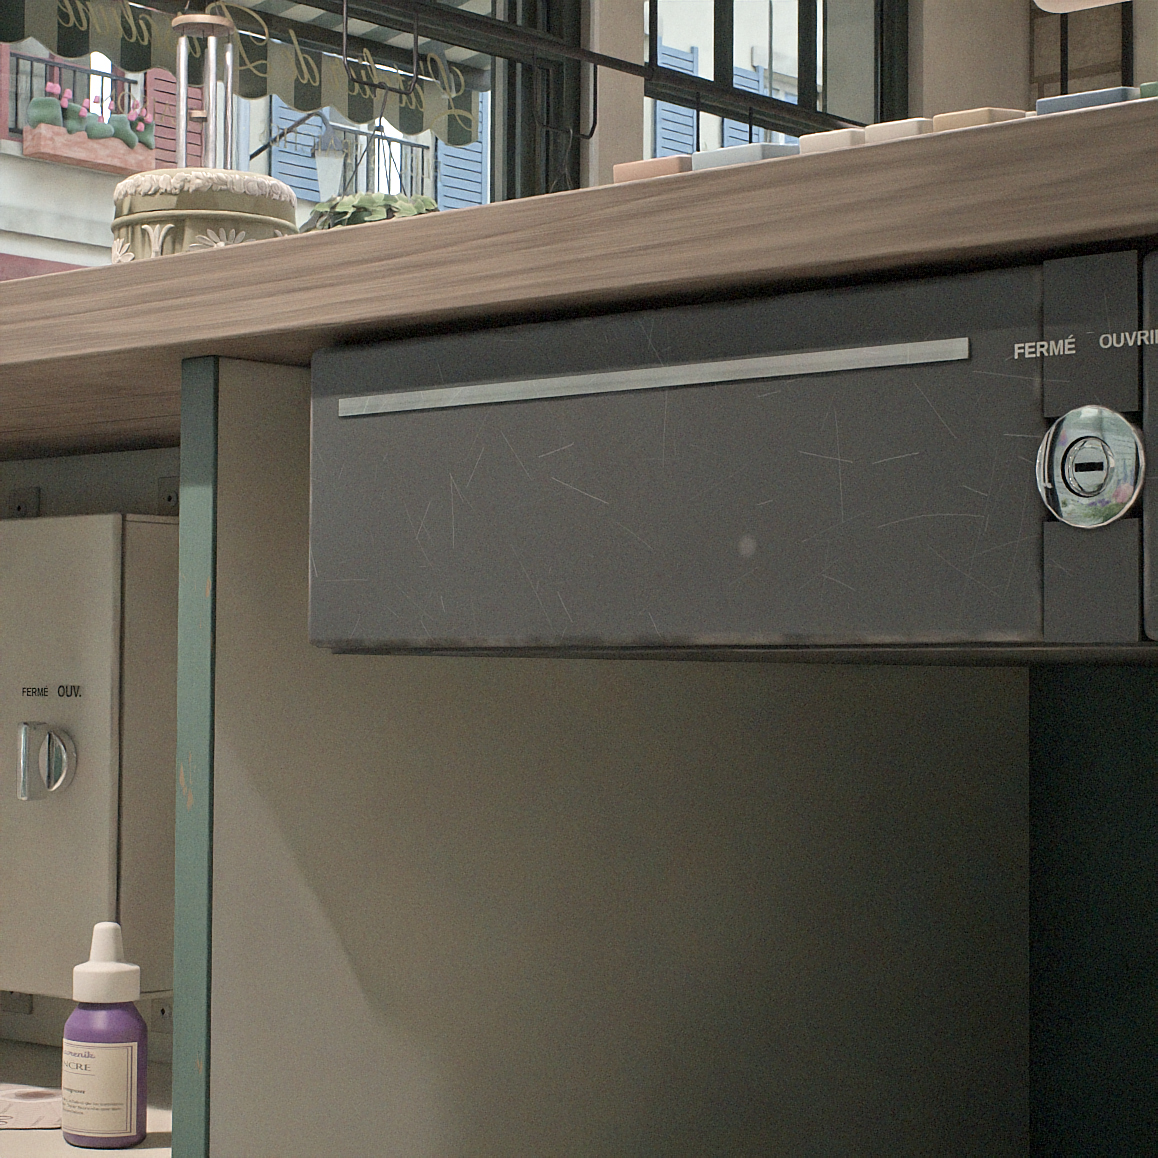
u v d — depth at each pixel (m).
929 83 6.709
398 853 1.082
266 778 1.029
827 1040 1.301
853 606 0.794
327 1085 1.049
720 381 0.830
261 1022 1.024
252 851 1.022
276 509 1.036
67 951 1.334
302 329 0.942
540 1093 1.143
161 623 1.343
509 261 0.875
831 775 1.309
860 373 0.795
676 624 0.839
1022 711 1.443
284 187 1.147
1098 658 0.948
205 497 1.013
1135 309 0.734
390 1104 1.075
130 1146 1.133
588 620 0.863
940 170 0.764
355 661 1.066
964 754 1.399
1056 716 1.437
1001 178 0.750
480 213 0.885
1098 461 0.740
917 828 1.364
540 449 0.880
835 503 0.799
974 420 0.768
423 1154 1.089
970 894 1.400
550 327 0.879
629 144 5.812
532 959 1.141
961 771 1.396
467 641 0.900
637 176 0.961
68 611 1.343
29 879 1.356
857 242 0.782
